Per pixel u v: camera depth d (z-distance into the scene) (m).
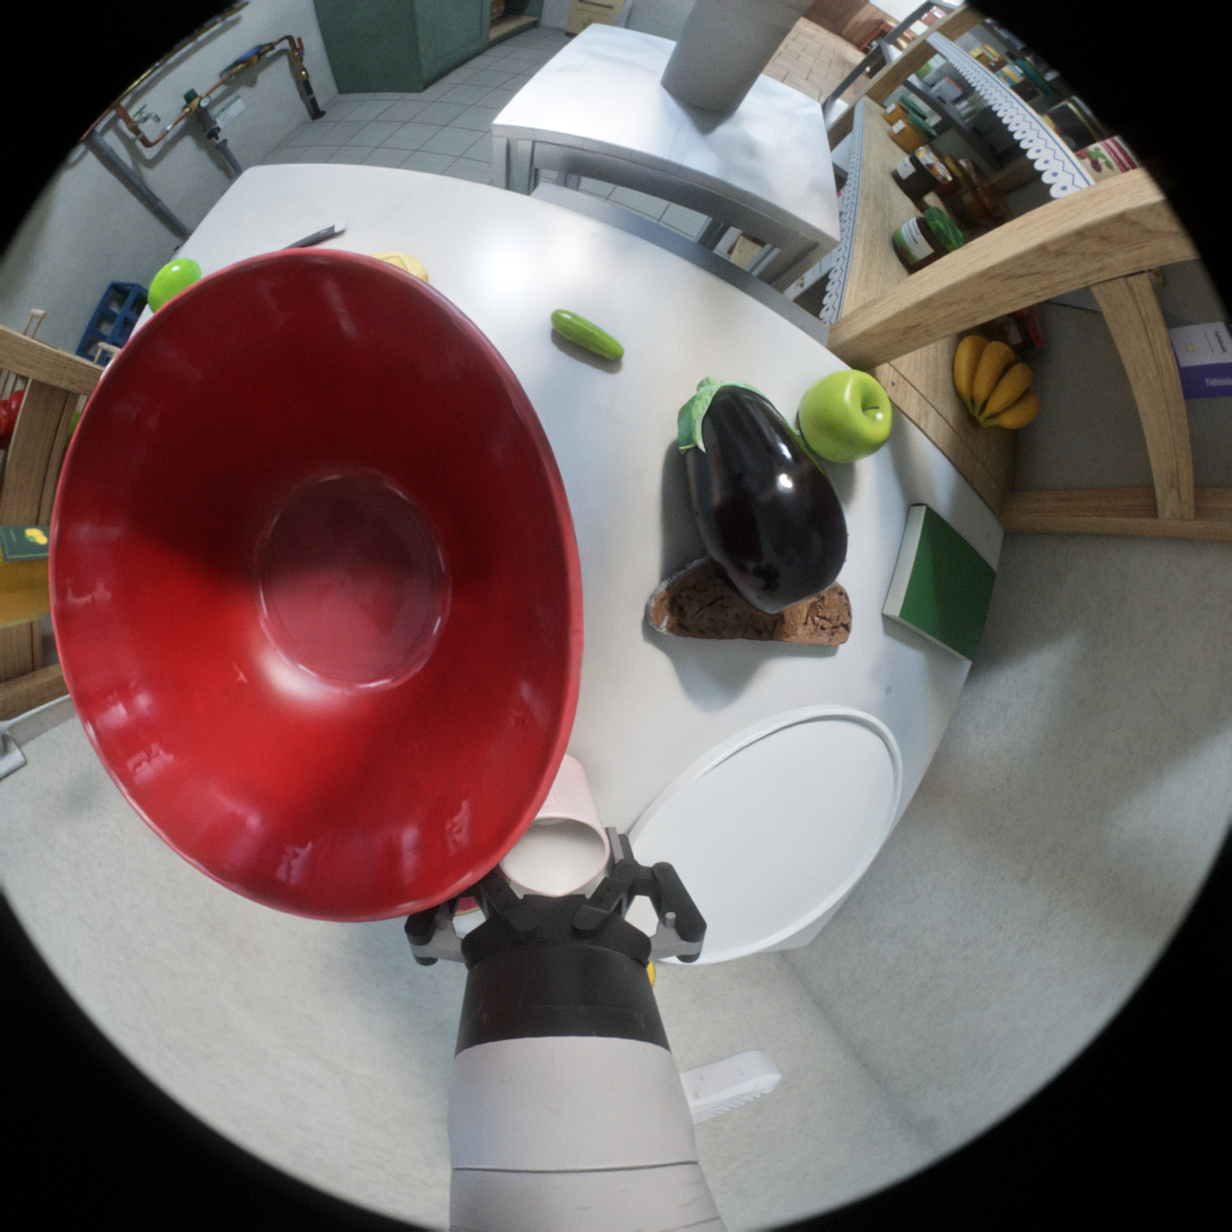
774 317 0.287
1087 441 0.274
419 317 0.119
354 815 0.173
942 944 0.239
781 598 0.202
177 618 0.168
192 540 0.177
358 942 0.271
